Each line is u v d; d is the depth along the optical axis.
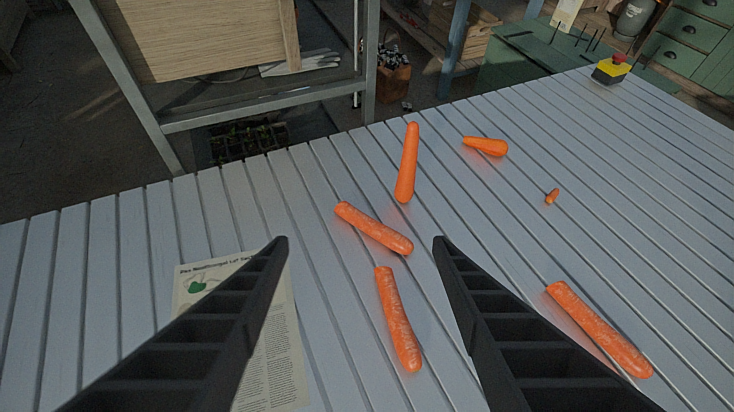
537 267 0.662
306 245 0.681
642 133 0.934
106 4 0.606
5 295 0.601
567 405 0.081
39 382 0.524
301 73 0.923
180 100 0.832
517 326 0.103
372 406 0.508
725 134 0.941
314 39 1.048
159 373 0.092
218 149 1.266
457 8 2.105
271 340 0.563
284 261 0.149
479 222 0.728
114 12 0.618
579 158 0.868
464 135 0.912
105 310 0.588
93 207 0.728
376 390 0.520
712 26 2.462
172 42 0.690
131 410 0.080
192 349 0.089
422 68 2.885
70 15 3.360
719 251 0.696
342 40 1.049
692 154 0.884
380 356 0.552
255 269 0.136
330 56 0.975
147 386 0.078
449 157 0.855
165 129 0.787
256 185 0.779
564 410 0.082
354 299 0.612
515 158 0.858
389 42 3.166
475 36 2.420
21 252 0.661
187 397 0.079
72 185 1.965
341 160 0.855
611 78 1.061
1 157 2.096
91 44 3.006
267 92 0.855
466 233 0.709
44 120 2.330
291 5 0.705
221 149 1.271
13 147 2.155
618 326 0.594
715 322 0.603
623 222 0.737
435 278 0.642
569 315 0.604
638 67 1.867
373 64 0.884
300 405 0.505
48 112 2.387
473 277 0.125
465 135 0.911
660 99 1.047
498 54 2.162
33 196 1.909
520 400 0.075
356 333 0.574
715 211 0.764
